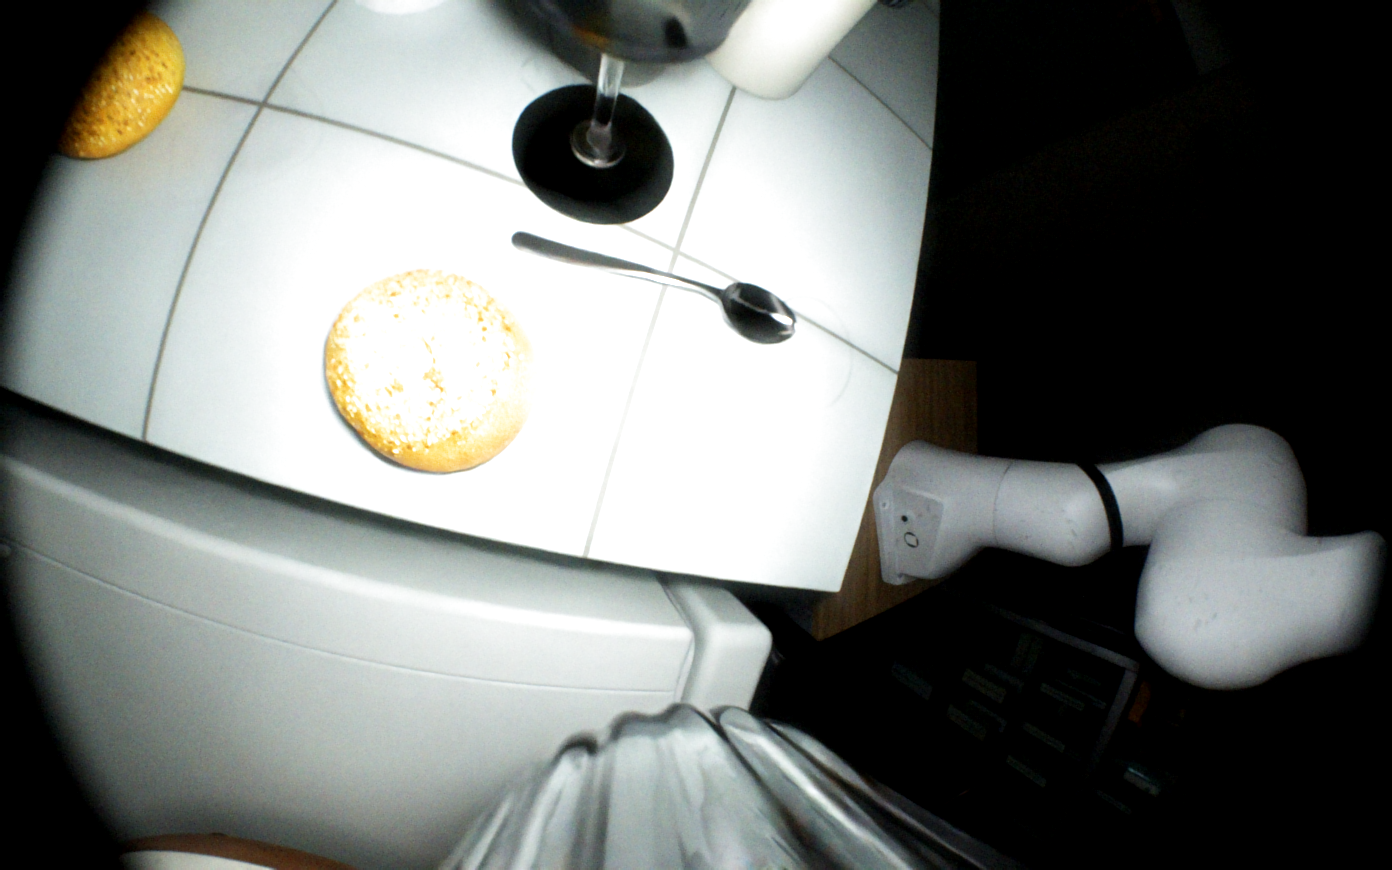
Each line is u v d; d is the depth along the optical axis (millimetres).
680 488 165
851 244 191
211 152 78
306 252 100
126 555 78
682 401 161
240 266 91
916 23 207
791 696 1298
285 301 100
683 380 161
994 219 957
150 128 61
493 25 111
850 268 192
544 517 144
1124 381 1489
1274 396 864
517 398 115
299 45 83
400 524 185
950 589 923
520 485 139
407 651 126
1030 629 702
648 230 148
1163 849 1138
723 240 162
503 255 128
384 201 109
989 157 798
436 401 97
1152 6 254
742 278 167
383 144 105
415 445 100
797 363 183
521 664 144
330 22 86
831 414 194
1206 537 156
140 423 79
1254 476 147
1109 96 484
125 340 74
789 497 188
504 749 143
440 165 115
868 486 210
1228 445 174
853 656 1151
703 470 168
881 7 192
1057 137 644
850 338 195
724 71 146
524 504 140
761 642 198
